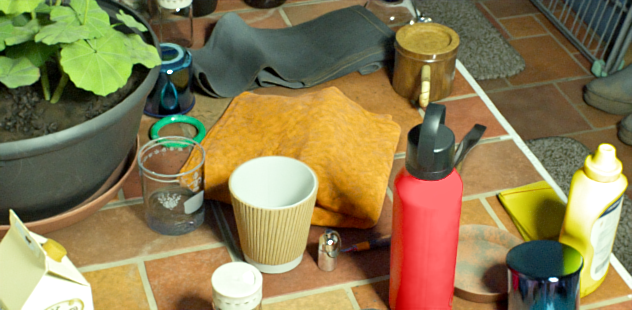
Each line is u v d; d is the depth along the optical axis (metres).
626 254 2.285
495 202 1.428
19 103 1.323
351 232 1.372
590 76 2.860
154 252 1.331
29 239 0.952
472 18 3.075
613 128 2.668
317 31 1.743
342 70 1.642
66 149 1.253
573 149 2.581
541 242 1.241
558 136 2.623
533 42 2.991
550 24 3.074
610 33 2.954
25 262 0.957
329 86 1.641
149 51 1.346
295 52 1.703
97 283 1.285
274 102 1.534
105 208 1.398
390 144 1.490
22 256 0.962
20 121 1.304
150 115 1.556
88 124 1.242
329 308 1.262
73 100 1.333
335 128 1.454
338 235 1.305
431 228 1.141
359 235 1.367
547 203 1.404
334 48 1.698
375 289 1.290
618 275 1.321
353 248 1.333
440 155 1.095
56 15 1.262
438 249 1.163
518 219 1.383
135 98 1.292
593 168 1.206
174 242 1.347
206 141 1.498
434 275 1.187
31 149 1.213
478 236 1.359
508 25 3.063
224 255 1.330
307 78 1.632
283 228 1.251
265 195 1.329
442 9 3.112
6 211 1.305
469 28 3.029
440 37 1.618
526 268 1.193
